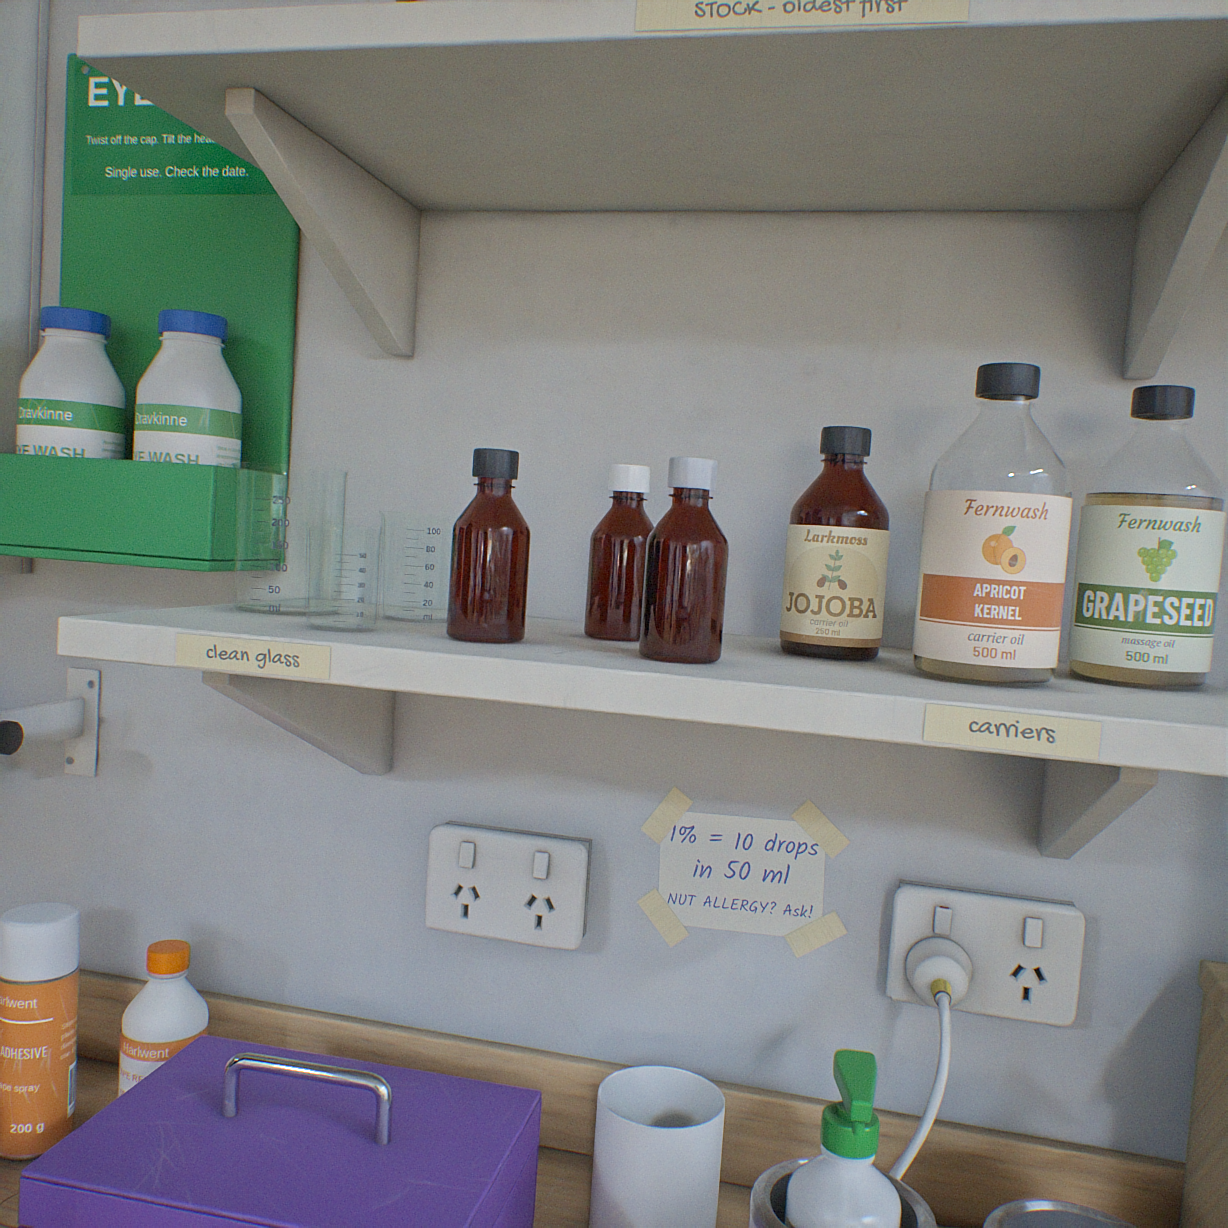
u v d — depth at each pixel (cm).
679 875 83.4
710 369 81.0
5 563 91.9
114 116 89.6
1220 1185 67.6
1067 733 50.2
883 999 80.5
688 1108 77.8
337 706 78.3
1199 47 50.2
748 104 60.2
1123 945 76.6
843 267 78.6
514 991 87.0
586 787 84.8
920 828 79.3
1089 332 75.1
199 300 88.8
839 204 76.5
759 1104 81.4
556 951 86.0
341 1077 67.4
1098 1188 76.3
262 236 87.2
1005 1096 78.9
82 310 84.3
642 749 83.6
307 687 73.9
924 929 76.5
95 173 90.3
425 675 57.2
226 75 61.0
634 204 79.7
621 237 82.0
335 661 58.3
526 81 59.1
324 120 67.0
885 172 69.5
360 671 58.0
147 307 89.8
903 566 78.7
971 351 76.9
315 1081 74.1
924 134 62.8
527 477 84.6
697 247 80.8
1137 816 76.0
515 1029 87.1
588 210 82.0
